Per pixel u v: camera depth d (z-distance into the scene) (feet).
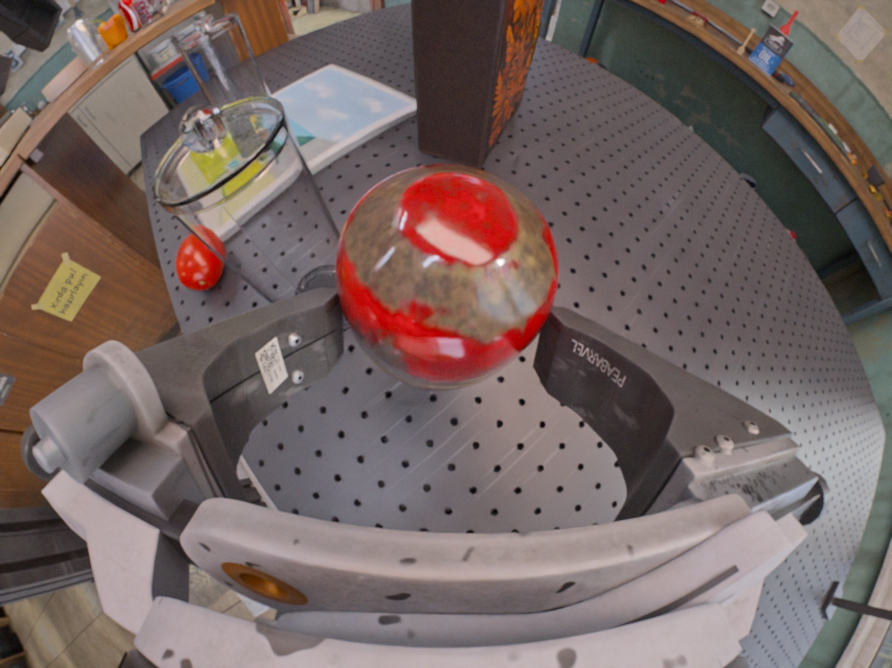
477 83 0.691
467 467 0.734
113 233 1.669
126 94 2.872
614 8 2.861
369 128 1.040
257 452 0.724
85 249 1.469
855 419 0.735
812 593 0.471
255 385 0.227
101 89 2.318
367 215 0.271
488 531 0.685
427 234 0.243
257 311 0.256
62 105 0.603
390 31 1.474
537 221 0.291
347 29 1.520
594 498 0.708
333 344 0.330
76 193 1.210
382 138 1.081
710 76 2.633
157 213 0.979
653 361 0.228
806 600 0.467
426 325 0.255
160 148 1.143
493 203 0.260
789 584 0.526
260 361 0.229
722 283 0.922
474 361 0.281
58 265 1.279
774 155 2.600
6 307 0.888
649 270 0.917
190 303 0.848
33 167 0.679
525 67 0.897
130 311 2.295
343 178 0.998
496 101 0.778
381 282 0.255
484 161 1.017
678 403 0.167
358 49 1.372
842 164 1.091
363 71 1.262
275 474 0.710
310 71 1.290
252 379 0.222
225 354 0.185
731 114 2.808
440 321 0.253
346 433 0.751
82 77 0.694
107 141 3.218
